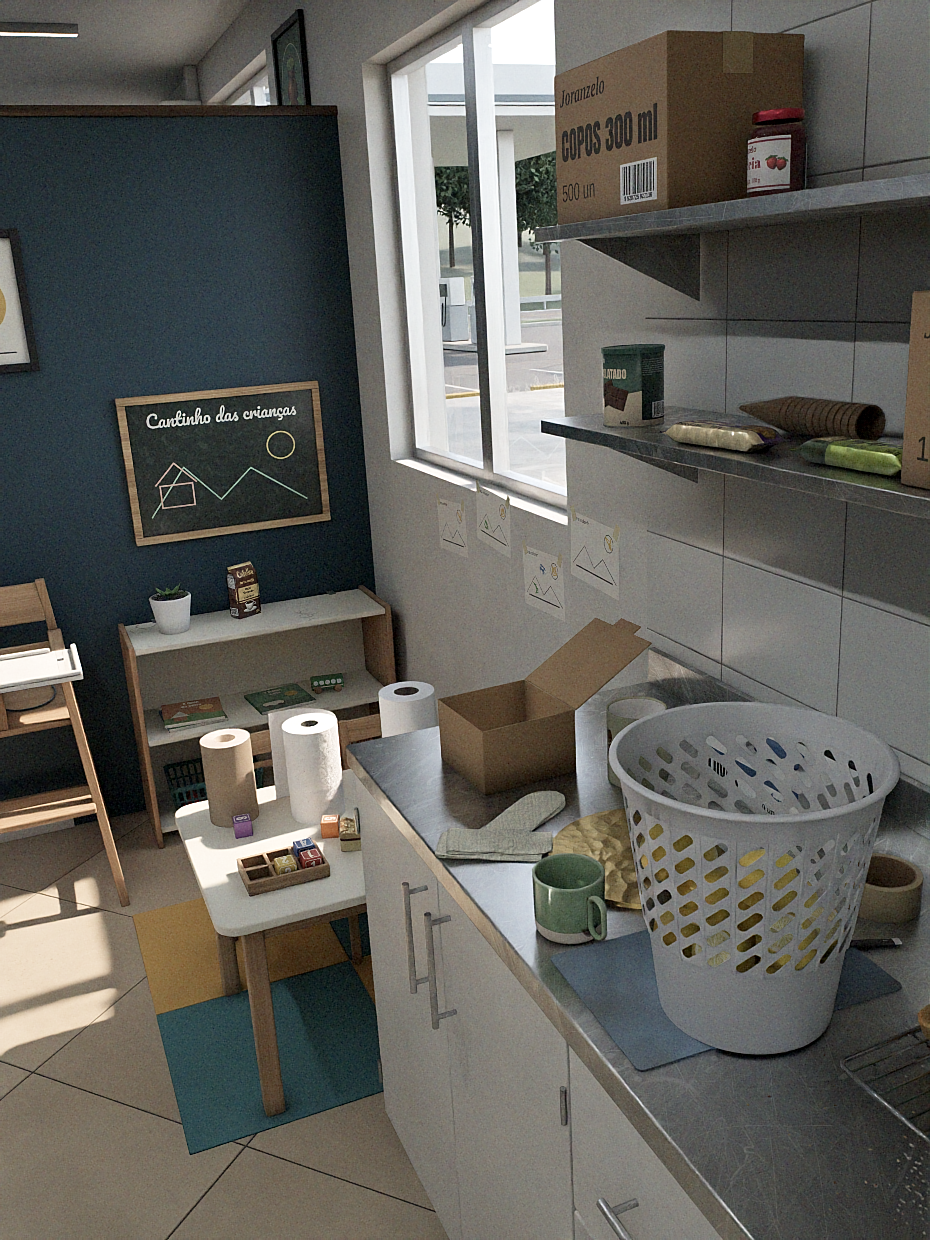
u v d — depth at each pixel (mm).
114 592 3566
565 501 2603
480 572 2971
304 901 2221
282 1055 2529
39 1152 2290
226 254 3435
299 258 3523
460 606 3154
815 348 1618
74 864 3456
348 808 2605
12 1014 2742
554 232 1731
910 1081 1067
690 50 1434
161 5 4152
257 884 2248
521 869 1527
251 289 3490
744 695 1908
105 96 5937
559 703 1826
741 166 1505
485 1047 1538
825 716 1219
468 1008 1581
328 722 2530
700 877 1064
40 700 3272
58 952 2992
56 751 3625
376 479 3693
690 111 1456
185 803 3553
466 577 3073
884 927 1347
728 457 1410
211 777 2517
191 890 3264
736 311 1774
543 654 2680
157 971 2872
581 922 1335
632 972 1285
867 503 1189
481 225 2784
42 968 2924
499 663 2951
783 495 1740
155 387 3454
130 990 2810
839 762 1207
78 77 5392
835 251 1548
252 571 3592
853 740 1188
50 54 4859
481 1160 1644
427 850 1611
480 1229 1709
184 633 3468
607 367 1715
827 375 1604
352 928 2820
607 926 1382
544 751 1778
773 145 1402
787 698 1816
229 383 3538
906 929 1340
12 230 3175
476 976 1523
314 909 2198
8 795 3601
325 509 3748
